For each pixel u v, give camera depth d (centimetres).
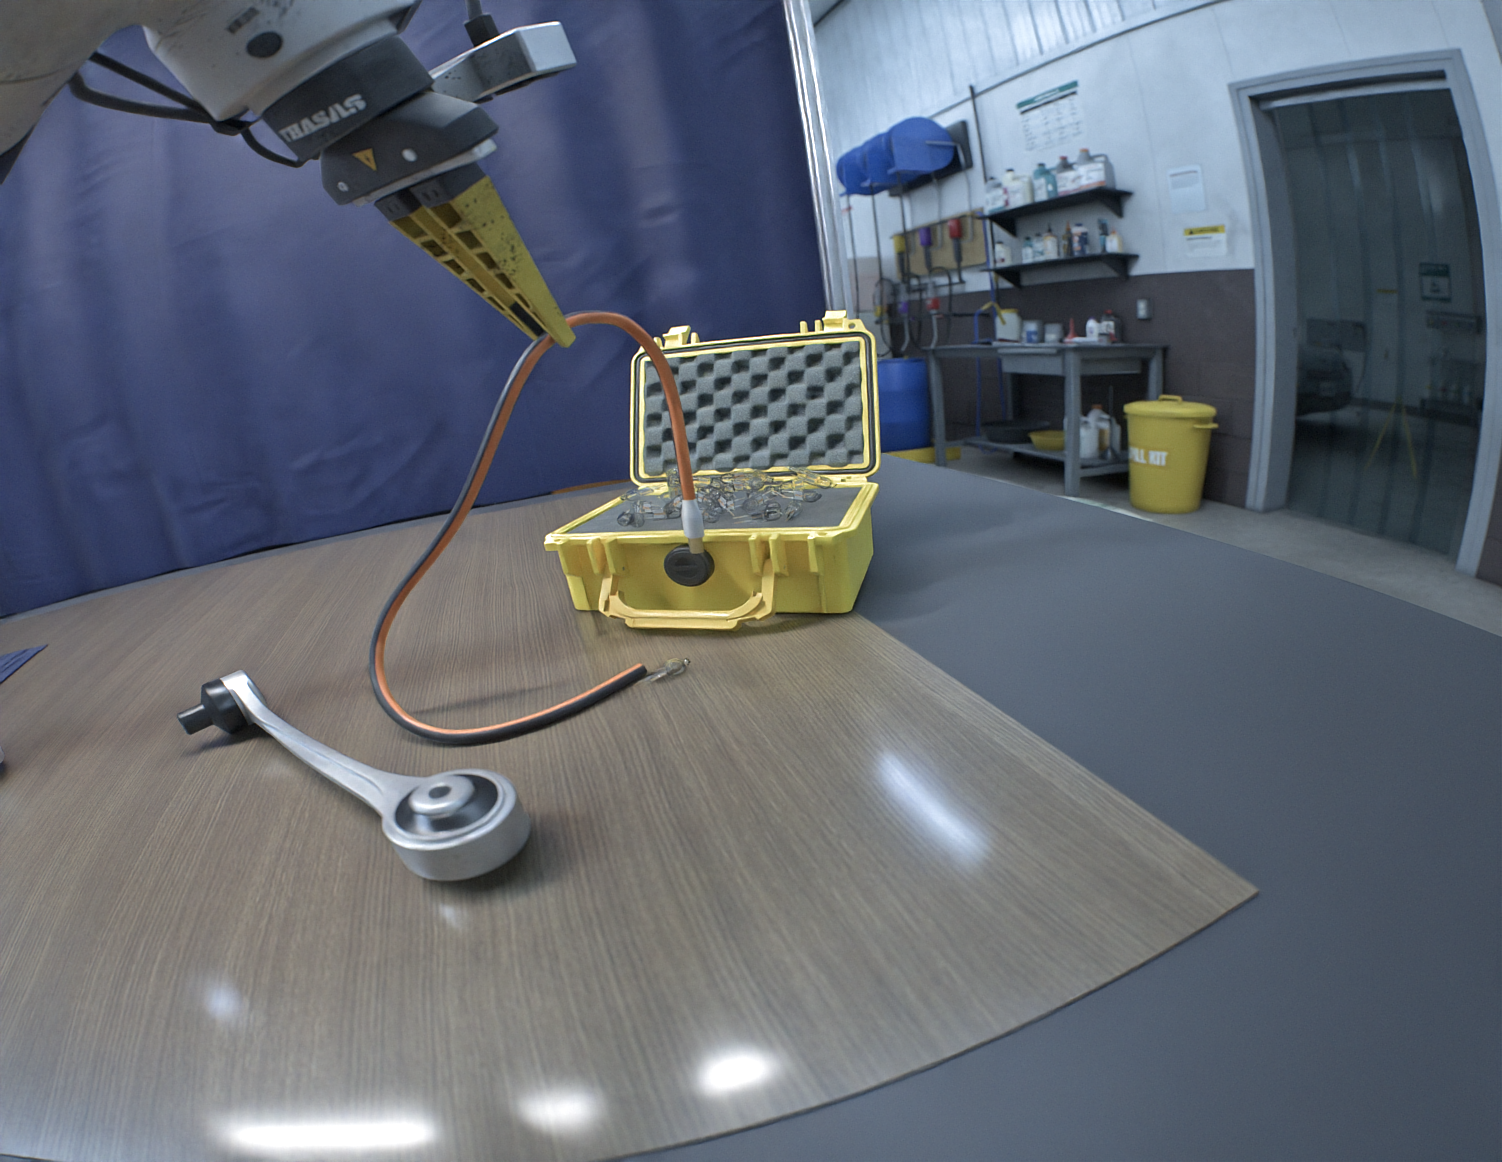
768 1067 14.4
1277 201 218.0
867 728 30.3
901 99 414.1
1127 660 33.7
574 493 92.9
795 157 87.1
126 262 60.6
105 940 16.8
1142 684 31.2
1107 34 234.1
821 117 81.4
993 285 402.4
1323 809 20.4
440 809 21.4
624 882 22.0
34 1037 10.8
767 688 34.8
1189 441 272.9
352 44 14.5
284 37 12.3
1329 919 15.6
